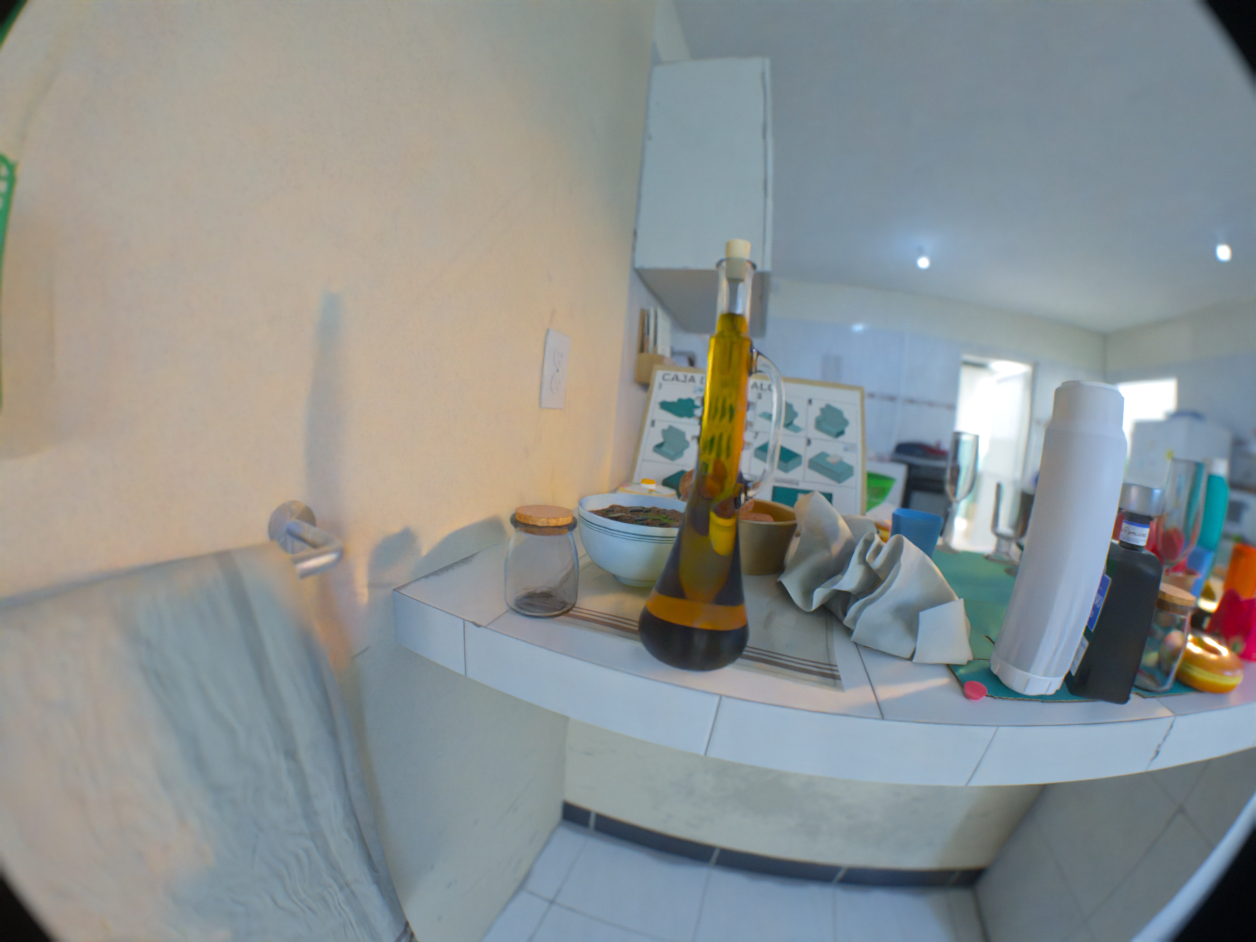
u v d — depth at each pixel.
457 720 0.463
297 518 0.254
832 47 0.979
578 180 0.588
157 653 0.103
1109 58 0.438
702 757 0.761
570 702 0.299
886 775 0.219
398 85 0.255
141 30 0.074
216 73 0.127
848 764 0.229
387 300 0.312
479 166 0.379
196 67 0.114
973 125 1.085
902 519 0.414
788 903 0.622
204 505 0.189
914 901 0.540
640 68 0.753
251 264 0.196
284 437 0.243
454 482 0.432
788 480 0.685
